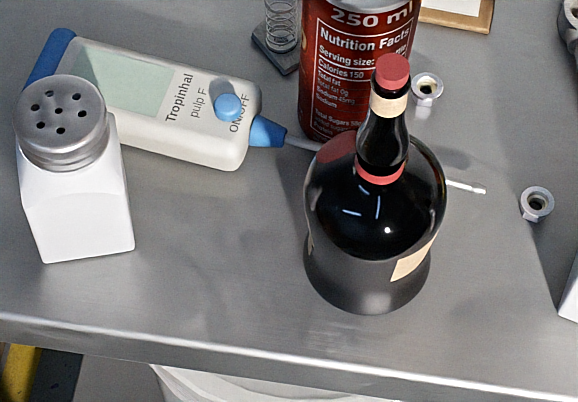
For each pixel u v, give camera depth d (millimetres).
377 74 419
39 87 493
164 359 559
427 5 637
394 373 536
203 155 572
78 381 1234
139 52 596
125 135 578
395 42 513
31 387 1419
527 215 573
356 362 537
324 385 558
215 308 549
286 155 592
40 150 480
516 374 536
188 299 551
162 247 564
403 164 479
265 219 573
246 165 588
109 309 547
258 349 539
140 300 550
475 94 614
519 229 574
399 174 477
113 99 577
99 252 556
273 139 578
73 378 1427
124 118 573
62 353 1442
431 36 632
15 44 622
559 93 616
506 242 570
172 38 627
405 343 542
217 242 566
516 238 572
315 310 549
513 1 646
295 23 634
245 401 842
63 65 587
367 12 489
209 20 634
